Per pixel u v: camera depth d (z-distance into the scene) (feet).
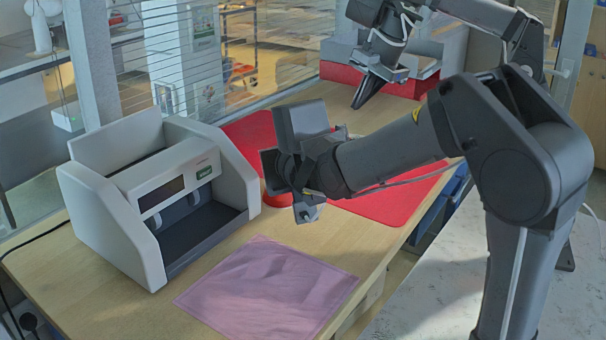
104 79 2.708
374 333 2.044
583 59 8.625
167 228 2.410
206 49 4.808
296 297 2.063
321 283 2.151
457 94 0.975
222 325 1.898
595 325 2.005
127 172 2.130
